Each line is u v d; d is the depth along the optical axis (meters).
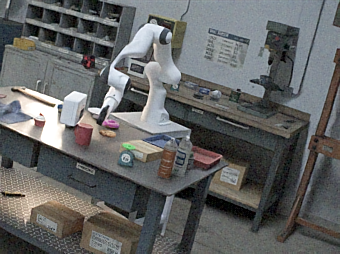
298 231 4.860
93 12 5.583
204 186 3.224
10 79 5.767
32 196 3.535
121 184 2.721
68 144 2.903
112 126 3.364
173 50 5.496
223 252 4.116
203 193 3.233
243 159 5.019
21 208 3.328
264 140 4.488
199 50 5.377
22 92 3.674
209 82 5.310
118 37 5.439
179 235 4.231
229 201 4.697
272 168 4.491
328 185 4.987
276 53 4.637
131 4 5.634
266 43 4.583
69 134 3.073
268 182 4.520
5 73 5.788
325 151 4.510
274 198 4.947
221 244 4.245
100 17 5.465
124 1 5.664
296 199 4.683
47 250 3.006
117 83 3.242
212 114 4.657
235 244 4.303
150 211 2.683
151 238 2.705
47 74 5.547
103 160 2.794
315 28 4.841
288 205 5.168
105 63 5.498
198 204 3.255
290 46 4.985
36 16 6.019
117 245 2.951
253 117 4.561
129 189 2.705
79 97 3.217
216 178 4.891
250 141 4.541
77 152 2.815
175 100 4.789
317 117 4.958
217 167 3.136
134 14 5.564
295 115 4.986
